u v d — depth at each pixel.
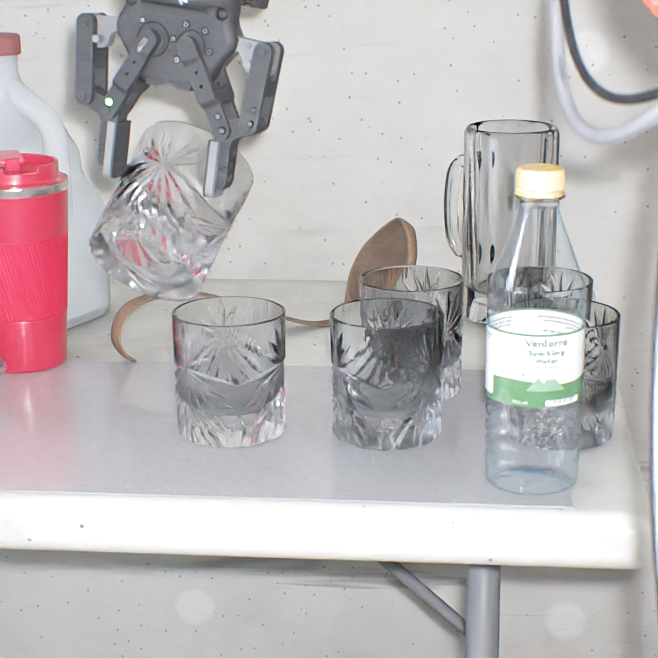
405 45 1.562
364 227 1.618
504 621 1.725
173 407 1.230
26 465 1.113
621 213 1.589
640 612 1.707
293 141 1.600
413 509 1.039
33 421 1.201
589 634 1.720
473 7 1.546
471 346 1.385
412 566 1.717
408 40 1.561
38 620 1.778
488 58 1.558
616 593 1.704
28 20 1.591
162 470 1.102
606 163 1.576
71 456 1.129
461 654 1.741
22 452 1.138
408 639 1.742
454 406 1.228
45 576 1.762
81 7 1.582
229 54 1.007
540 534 1.026
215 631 1.762
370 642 1.747
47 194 1.277
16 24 1.593
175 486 1.073
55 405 1.237
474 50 1.558
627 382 1.637
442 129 1.582
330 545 1.042
